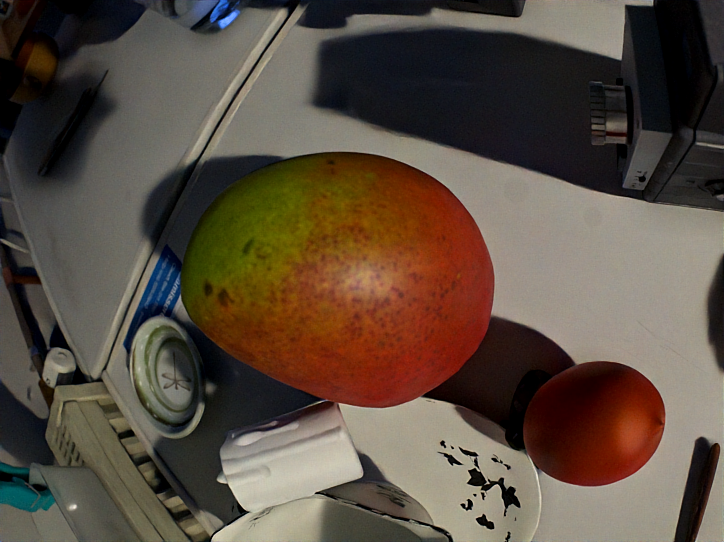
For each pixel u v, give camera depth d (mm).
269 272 136
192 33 364
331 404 185
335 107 280
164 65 379
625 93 129
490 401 225
